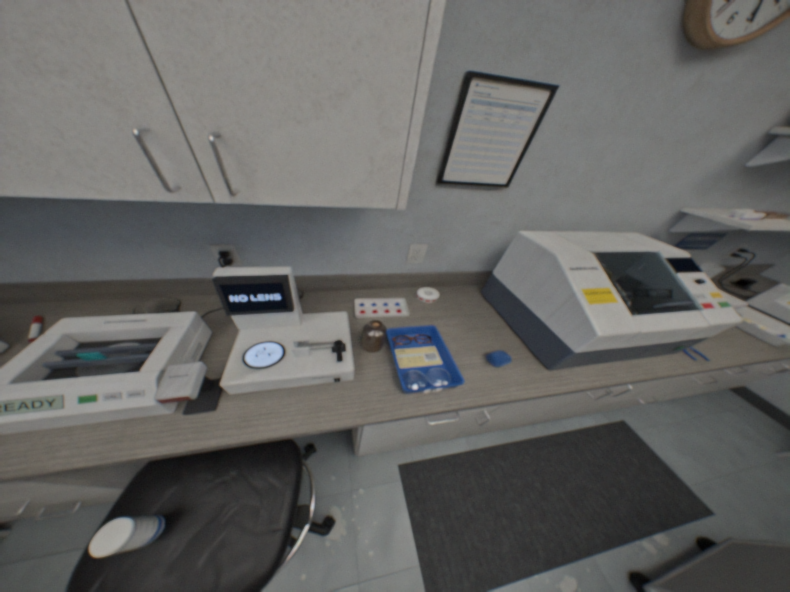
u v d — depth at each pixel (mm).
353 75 335
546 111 660
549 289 776
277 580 897
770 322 1126
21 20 258
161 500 631
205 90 322
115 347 609
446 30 525
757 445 1491
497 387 742
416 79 350
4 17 255
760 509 1220
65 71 289
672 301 807
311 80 332
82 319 655
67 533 942
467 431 1157
